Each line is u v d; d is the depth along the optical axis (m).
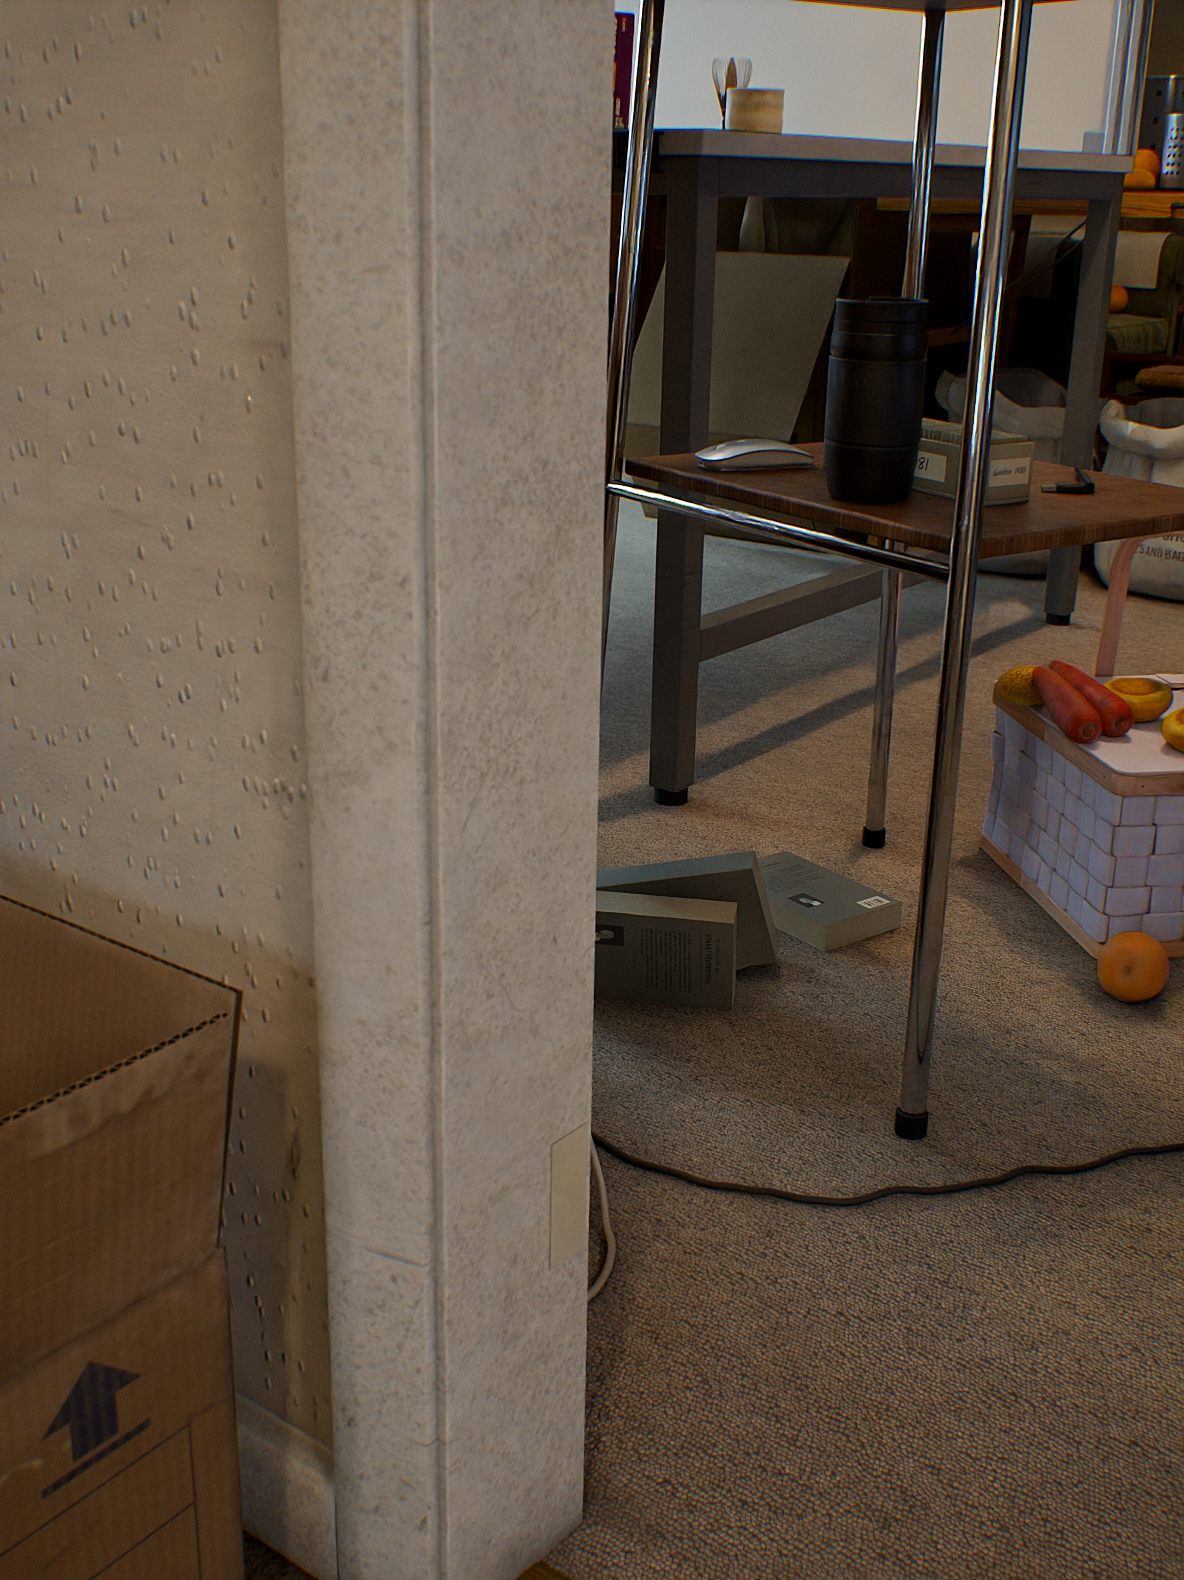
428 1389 0.865
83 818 0.931
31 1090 0.875
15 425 0.878
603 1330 1.178
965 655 1.312
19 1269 0.691
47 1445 0.737
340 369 0.711
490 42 0.682
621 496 1.644
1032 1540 1.002
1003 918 1.856
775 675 2.759
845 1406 1.109
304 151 0.689
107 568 0.863
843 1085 1.505
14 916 0.871
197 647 0.836
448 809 0.766
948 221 3.452
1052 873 1.866
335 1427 0.905
